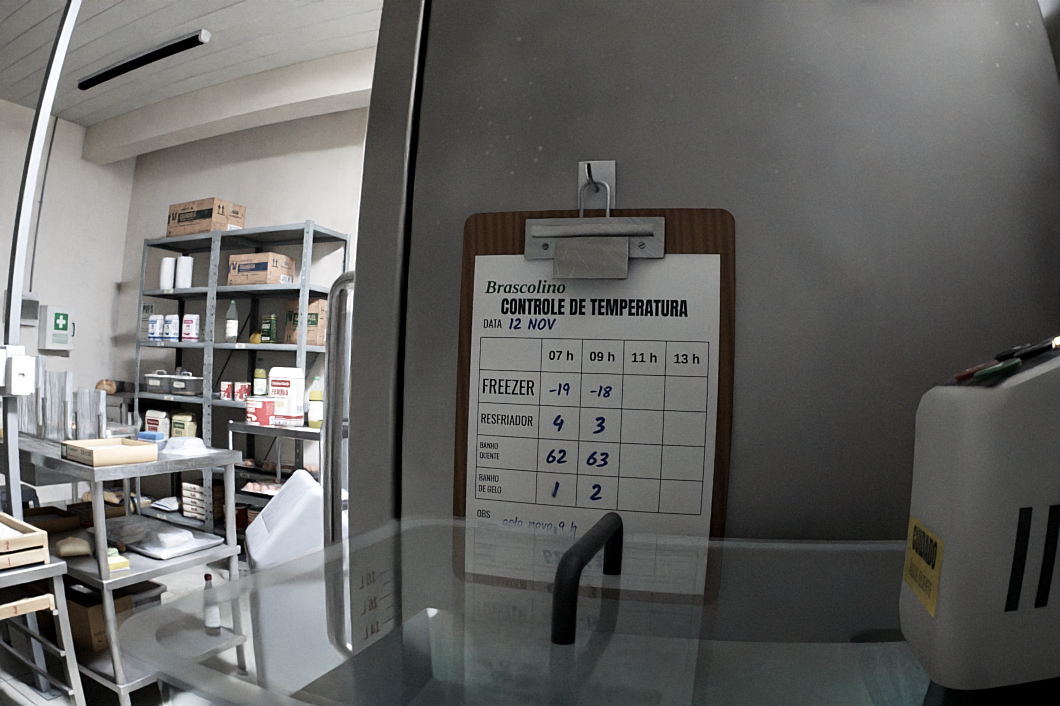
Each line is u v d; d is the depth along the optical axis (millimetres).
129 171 4745
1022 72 465
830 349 520
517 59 603
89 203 4365
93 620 1807
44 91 1693
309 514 1758
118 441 1928
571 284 572
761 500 532
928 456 214
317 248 4210
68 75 3261
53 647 1454
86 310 4431
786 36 533
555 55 593
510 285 587
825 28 523
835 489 514
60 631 1461
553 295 576
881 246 509
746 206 542
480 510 586
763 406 534
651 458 547
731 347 534
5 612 1277
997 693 173
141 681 1704
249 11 2910
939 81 492
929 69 494
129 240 4769
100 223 4503
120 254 4750
